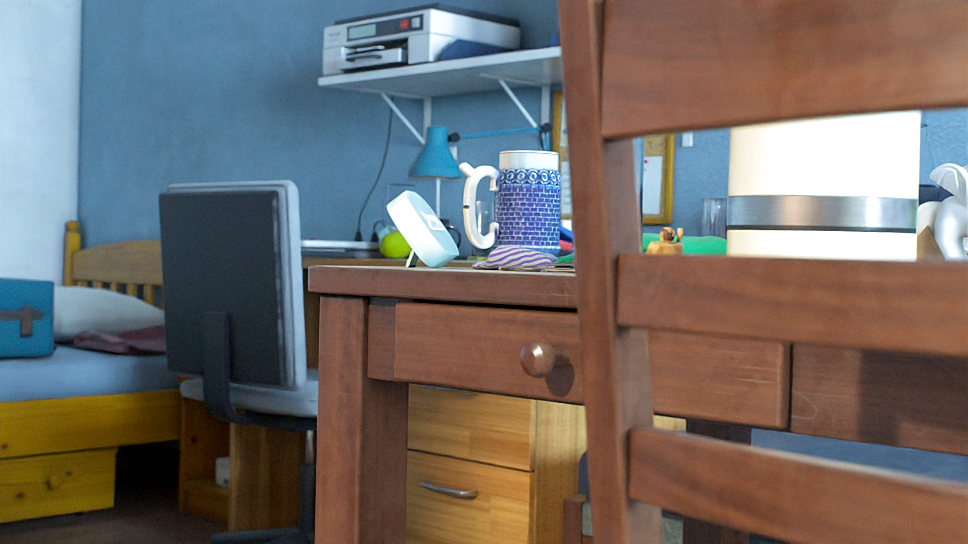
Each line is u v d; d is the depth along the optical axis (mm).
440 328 1165
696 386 967
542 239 1386
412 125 3442
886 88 515
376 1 3552
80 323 3860
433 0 3388
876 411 879
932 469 1986
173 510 3589
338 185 3663
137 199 4441
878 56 518
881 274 534
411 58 2964
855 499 557
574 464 2433
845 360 896
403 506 1302
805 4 546
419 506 2550
